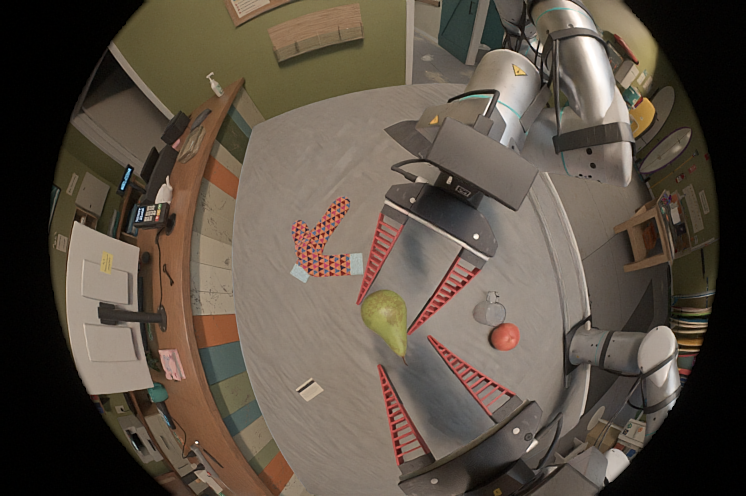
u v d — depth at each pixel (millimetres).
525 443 58
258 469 219
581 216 1280
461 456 74
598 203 1307
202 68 508
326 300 509
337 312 499
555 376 370
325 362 456
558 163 165
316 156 657
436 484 55
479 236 189
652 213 555
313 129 706
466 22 1396
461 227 193
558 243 511
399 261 531
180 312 340
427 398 410
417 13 2272
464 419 373
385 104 727
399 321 225
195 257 478
